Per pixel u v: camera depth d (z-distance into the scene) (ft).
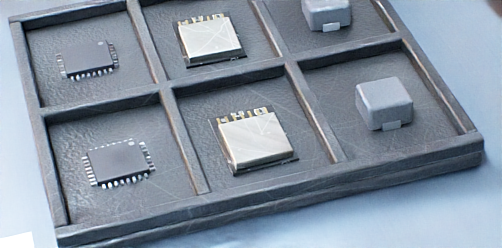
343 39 1.221
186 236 1.040
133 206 1.050
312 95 1.129
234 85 1.172
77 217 1.044
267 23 1.226
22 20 1.265
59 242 1.008
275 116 1.116
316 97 1.151
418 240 1.017
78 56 1.219
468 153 1.068
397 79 1.119
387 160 1.051
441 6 1.284
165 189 1.064
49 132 1.138
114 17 1.282
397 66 1.179
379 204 1.054
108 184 1.072
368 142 1.094
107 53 1.219
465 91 1.169
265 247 1.023
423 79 1.152
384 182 1.062
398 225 1.032
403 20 1.269
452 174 1.078
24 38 1.238
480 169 1.080
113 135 1.128
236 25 1.254
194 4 1.290
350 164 1.049
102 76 1.201
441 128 1.102
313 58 1.178
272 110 1.135
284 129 1.112
